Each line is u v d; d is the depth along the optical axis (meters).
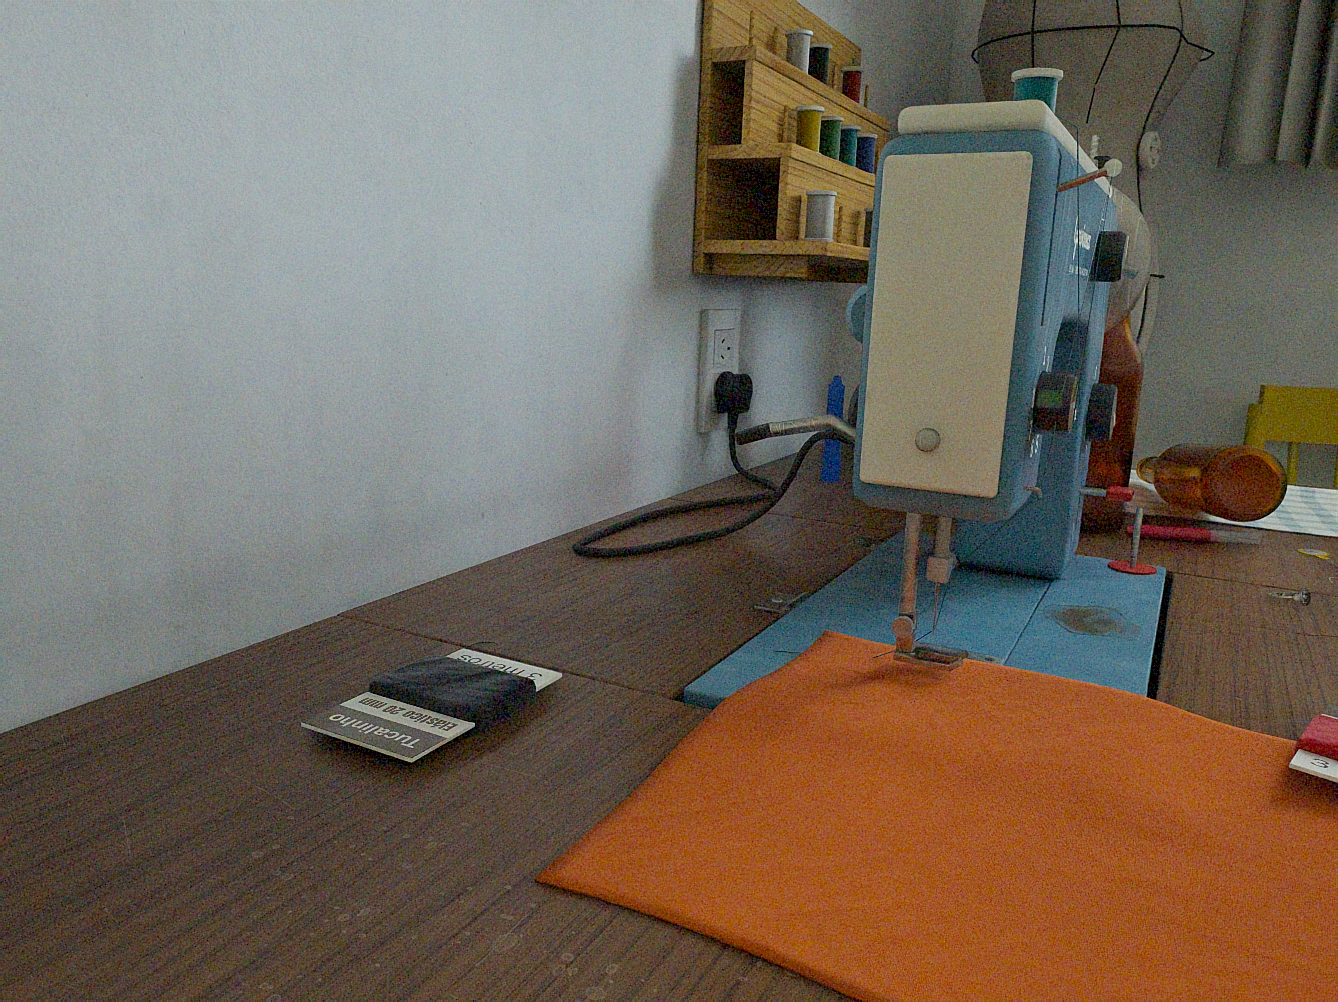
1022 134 0.392
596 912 0.296
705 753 0.397
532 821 0.345
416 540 0.624
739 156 0.863
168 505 0.468
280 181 0.500
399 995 0.259
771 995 0.264
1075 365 0.603
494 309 0.662
